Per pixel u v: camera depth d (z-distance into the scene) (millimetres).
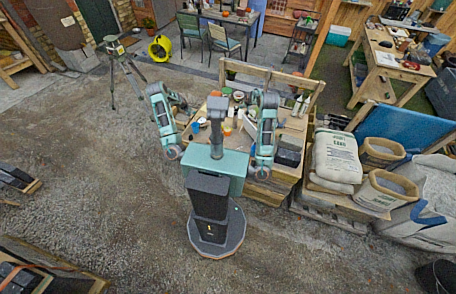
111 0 4119
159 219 1947
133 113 2893
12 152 2326
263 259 1783
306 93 3535
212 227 1175
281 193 1804
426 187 1745
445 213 1653
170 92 1150
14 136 2478
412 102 3583
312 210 1989
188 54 4177
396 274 1781
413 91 2776
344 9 4756
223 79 2110
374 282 1726
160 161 2389
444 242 1623
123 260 1707
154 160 2393
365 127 1972
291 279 1699
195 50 4318
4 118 2661
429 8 4074
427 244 1709
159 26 4812
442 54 4708
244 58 4235
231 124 1810
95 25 3972
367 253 1879
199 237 1625
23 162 2253
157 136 2640
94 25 3953
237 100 1975
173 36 4709
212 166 882
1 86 3087
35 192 2039
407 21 4127
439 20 4097
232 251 1582
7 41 3158
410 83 4028
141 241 1809
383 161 1714
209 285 1632
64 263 1562
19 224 1830
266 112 863
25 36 2939
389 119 1818
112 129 2670
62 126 2640
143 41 4425
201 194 825
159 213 1985
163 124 989
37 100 2937
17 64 3009
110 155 2394
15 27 2839
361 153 1776
